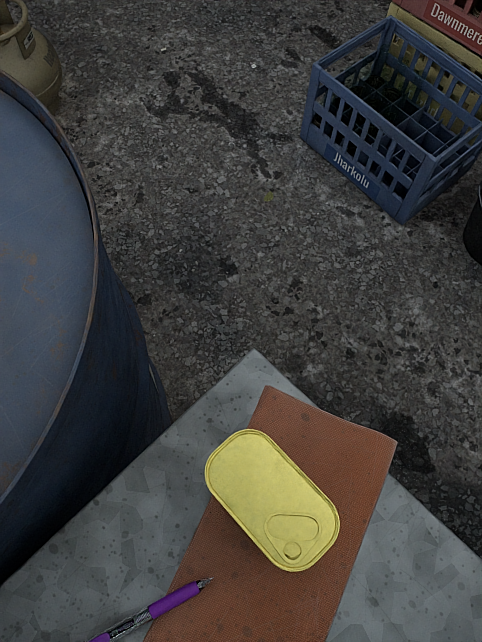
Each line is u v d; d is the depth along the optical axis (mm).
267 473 386
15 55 1417
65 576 433
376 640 420
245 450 394
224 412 491
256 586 432
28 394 394
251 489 382
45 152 484
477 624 426
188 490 463
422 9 1402
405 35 1440
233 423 487
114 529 449
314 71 1368
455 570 442
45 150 484
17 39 1367
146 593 430
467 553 447
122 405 561
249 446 395
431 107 1592
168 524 452
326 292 1398
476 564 444
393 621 426
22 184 469
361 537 450
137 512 455
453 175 1462
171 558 441
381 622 425
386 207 1481
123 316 568
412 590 435
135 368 627
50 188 468
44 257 440
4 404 390
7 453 376
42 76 1458
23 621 420
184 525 452
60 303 424
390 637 421
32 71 1436
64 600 426
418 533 453
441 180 1452
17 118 499
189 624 419
